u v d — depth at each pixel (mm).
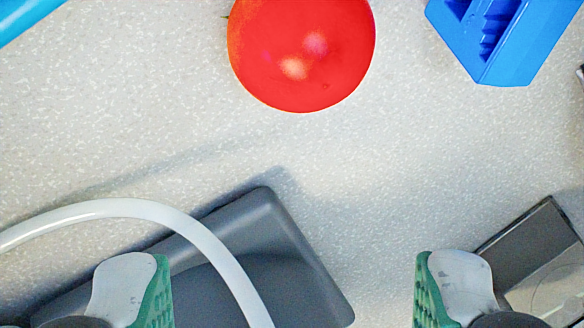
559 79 448
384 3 361
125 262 156
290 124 395
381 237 496
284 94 310
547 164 505
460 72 413
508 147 476
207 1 326
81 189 375
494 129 459
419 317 157
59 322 141
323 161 424
